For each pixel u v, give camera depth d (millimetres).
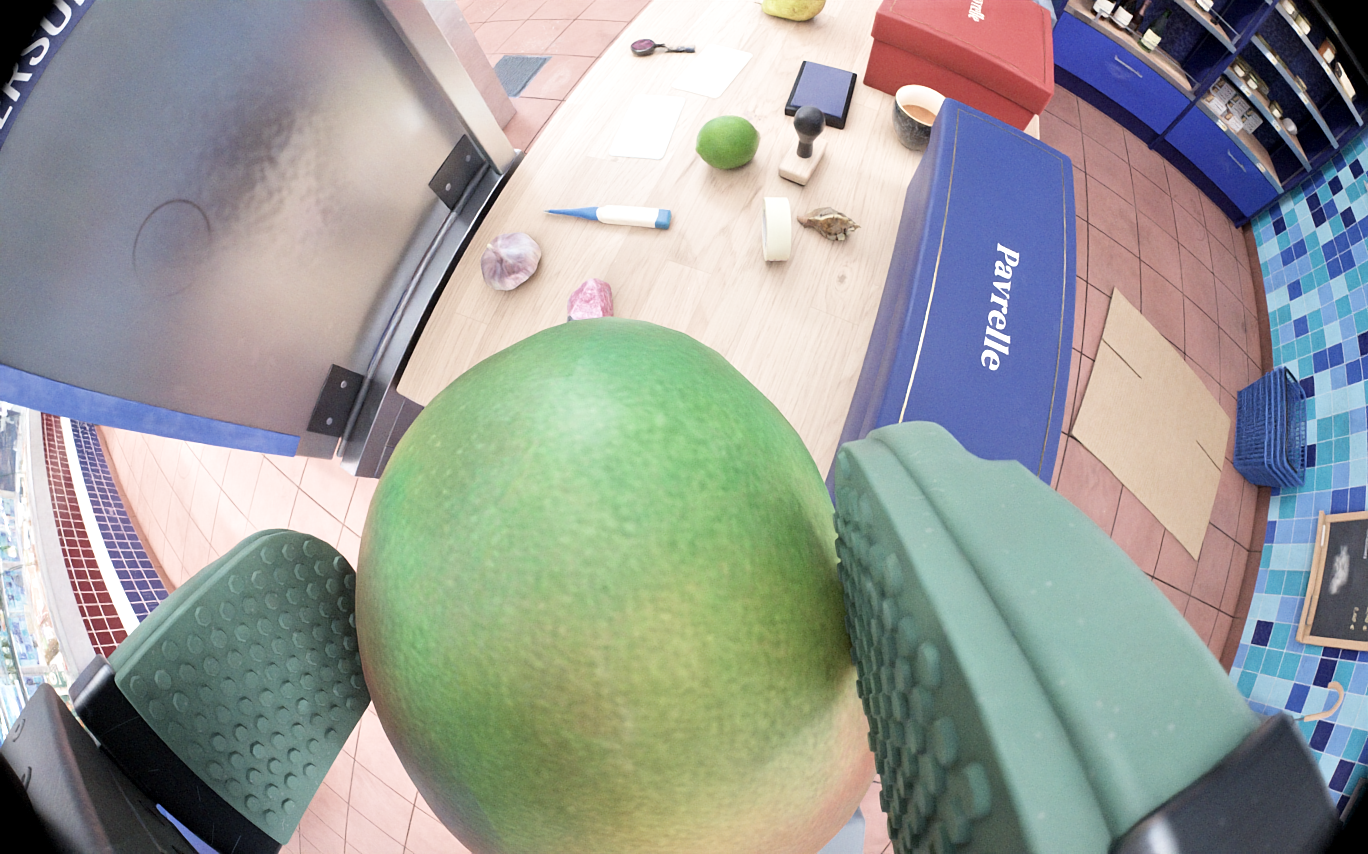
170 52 81
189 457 1487
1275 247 900
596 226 417
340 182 282
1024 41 299
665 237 408
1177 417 1107
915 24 309
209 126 145
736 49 445
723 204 408
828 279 388
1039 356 239
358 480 1350
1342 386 496
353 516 1333
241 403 268
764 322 387
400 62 266
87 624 657
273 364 291
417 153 346
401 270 403
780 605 52
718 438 57
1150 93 1011
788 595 54
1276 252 898
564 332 66
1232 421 1068
